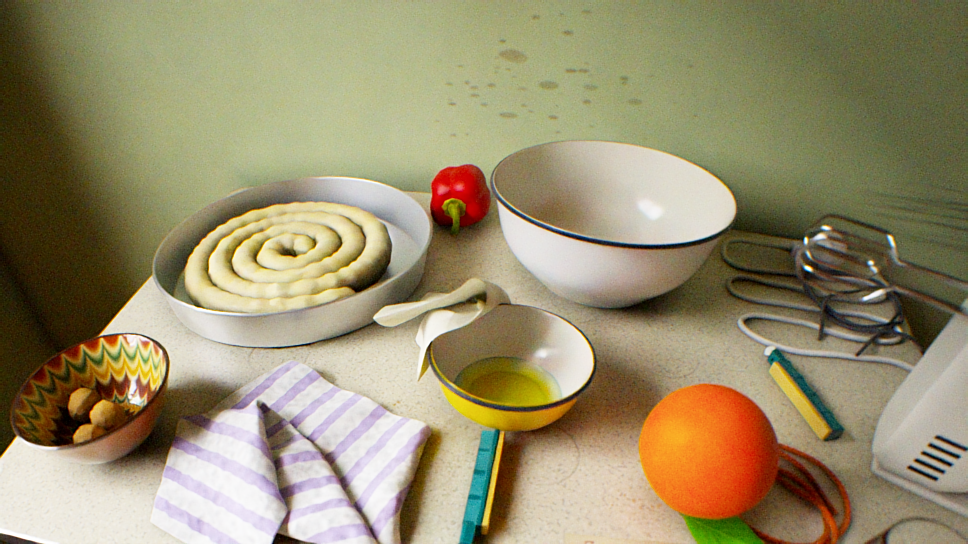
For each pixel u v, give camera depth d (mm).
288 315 556
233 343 600
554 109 658
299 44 671
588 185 644
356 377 562
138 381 550
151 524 483
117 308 1152
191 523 472
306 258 628
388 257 642
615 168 624
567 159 625
